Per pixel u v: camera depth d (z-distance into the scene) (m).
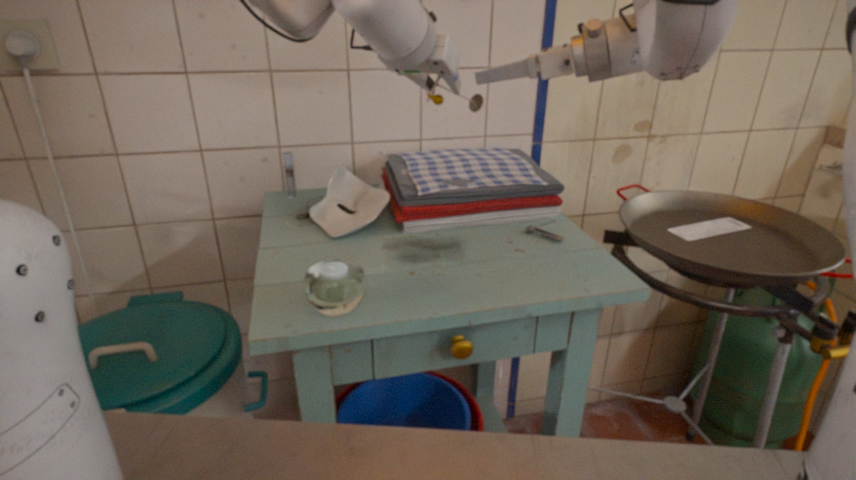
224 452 0.513
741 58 1.285
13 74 0.927
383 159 1.162
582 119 1.244
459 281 0.789
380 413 1.266
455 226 0.963
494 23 1.099
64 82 0.951
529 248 0.893
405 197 0.917
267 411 1.369
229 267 1.177
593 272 0.821
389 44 0.565
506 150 1.164
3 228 0.270
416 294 0.753
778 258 1.011
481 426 1.143
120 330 0.959
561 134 1.247
